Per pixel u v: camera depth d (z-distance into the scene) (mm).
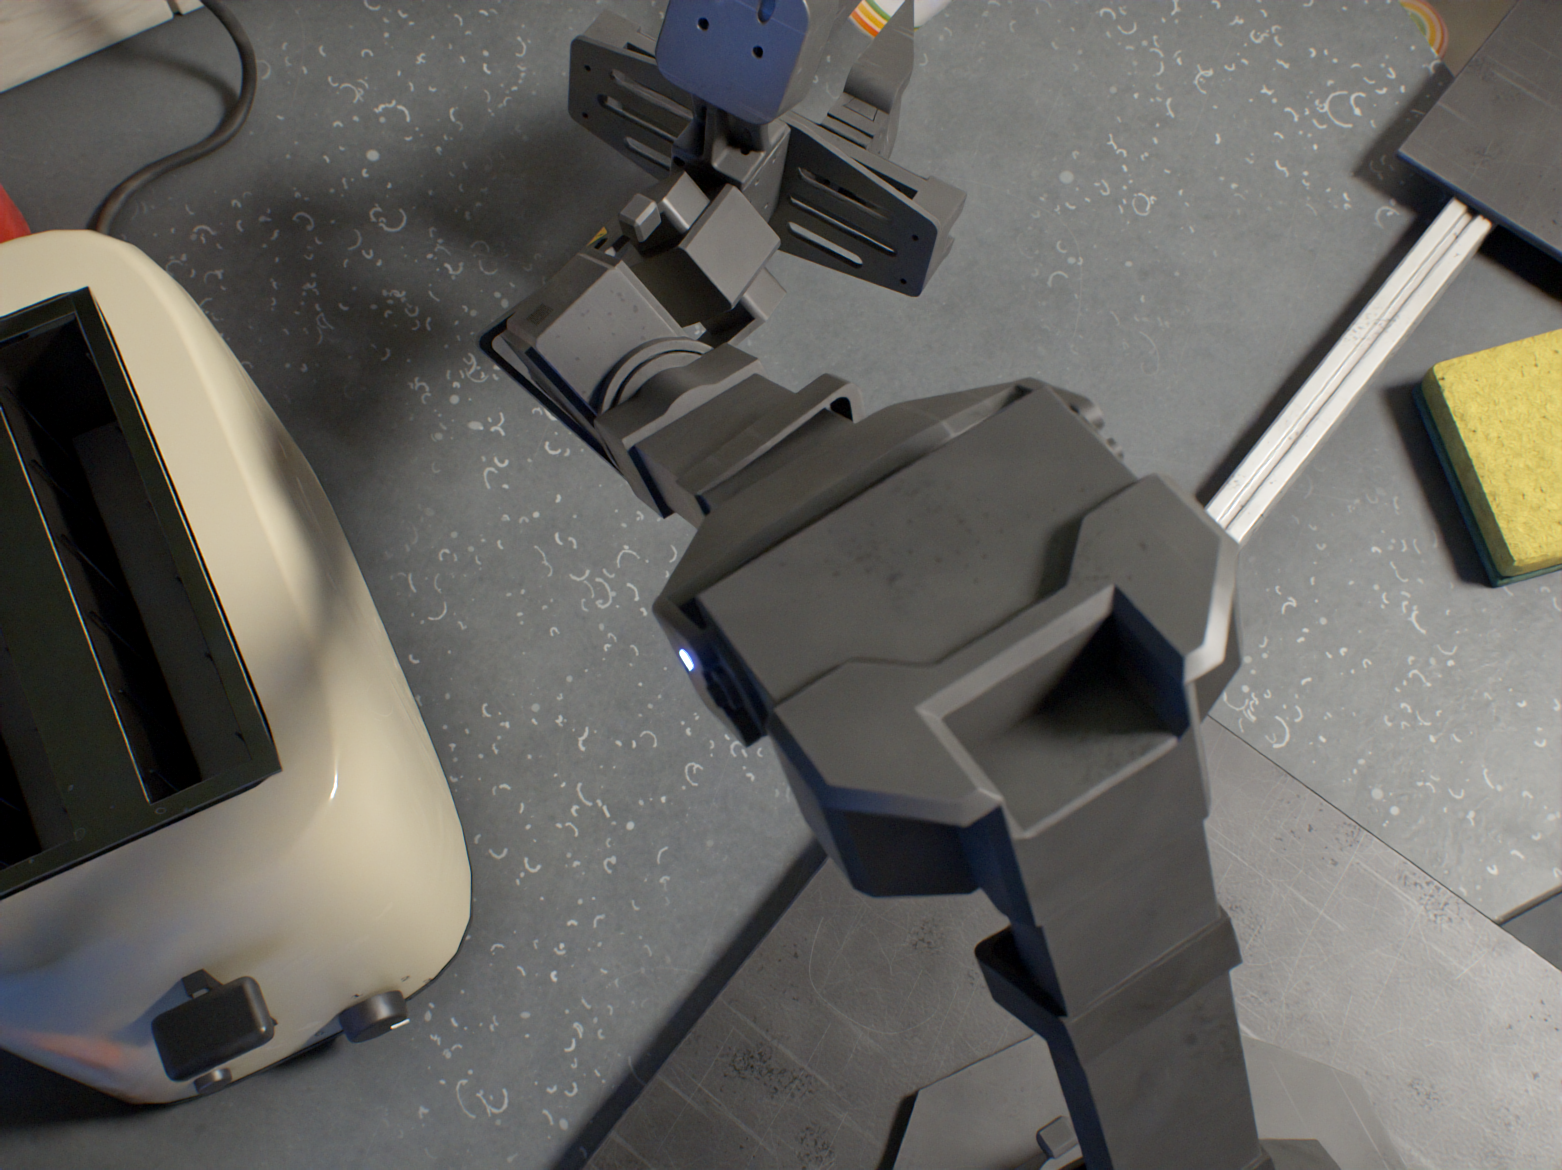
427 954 811
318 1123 838
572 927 859
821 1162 801
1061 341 935
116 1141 838
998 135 968
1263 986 817
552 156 972
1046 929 449
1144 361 930
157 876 677
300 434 931
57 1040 702
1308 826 836
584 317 642
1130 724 432
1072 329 936
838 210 787
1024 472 458
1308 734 875
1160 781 433
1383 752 872
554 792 877
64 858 679
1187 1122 543
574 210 963
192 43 995
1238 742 848
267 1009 695
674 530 912
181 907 674
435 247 959
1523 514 871
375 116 981
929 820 410
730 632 450
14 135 982
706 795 874
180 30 998
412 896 760
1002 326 938
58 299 741
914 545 453
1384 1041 809
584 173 968
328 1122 838
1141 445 918
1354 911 825
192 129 981
